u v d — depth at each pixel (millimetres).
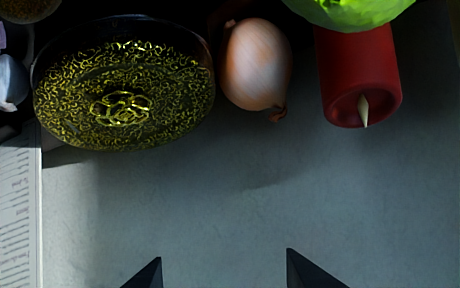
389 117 971
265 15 960
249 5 943
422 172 938
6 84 944
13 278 993
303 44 1010
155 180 1080
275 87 930
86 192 1120
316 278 270
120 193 1097
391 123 968
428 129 948
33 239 995
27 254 993
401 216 935
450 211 913
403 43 988
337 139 991
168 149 1084
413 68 975
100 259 1083
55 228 1126
